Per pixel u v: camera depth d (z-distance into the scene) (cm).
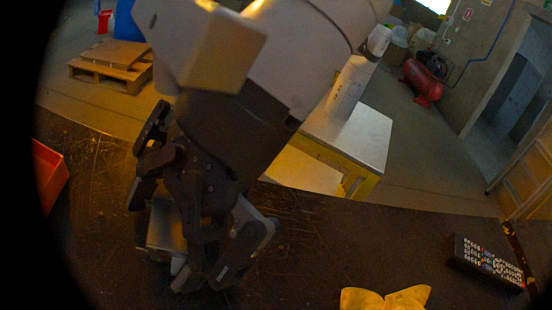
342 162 71.9
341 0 12.0
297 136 73.0
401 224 30.5
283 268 20.9
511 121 449.1
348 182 116.4
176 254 15.8
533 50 381.7
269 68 11.9
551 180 141.5
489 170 264.5
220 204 13.6
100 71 126.6
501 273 24.9
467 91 299.7
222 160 12.7
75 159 18.5
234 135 12.4
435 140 261.5
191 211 13.6
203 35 5.9
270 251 21.8
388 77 380.2
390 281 22.9
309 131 71.4
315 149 73.0
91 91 125.9
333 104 80.0
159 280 15.1
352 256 24.4
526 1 189.9
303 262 22.1
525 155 189.2
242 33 6.8
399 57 454.9
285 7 11.8
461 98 310.0
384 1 13.4
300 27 11.9
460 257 25.8
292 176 98.8
